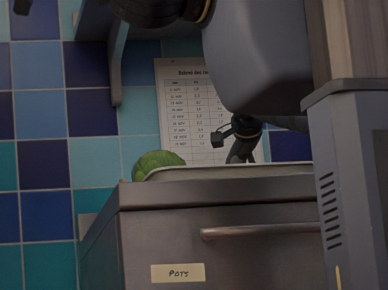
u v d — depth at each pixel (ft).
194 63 8.185
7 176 7.729
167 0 5.195
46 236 7.685
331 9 4.791
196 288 5.872
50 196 7.756
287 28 5.052
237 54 5.096
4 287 7.547
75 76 7.997
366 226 4.509
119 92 7.916
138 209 5.932
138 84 8.078
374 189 4.547
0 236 7.622
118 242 5.946
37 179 7.766
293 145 8.205
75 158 7.855
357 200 4.542
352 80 4.629
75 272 7.666
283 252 6.014
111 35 7.849
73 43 8.053
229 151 8.076
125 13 5.247
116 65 7.922
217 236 5.803
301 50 5.049
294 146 8.205
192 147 8.028
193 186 5.932
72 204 7.774
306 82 5.059
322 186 4.724
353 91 4.628
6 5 8.020
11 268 7.586
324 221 4.709
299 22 5.081
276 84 5.034
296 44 5.048
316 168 4.777
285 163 6.382
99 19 7.687
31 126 7.847
